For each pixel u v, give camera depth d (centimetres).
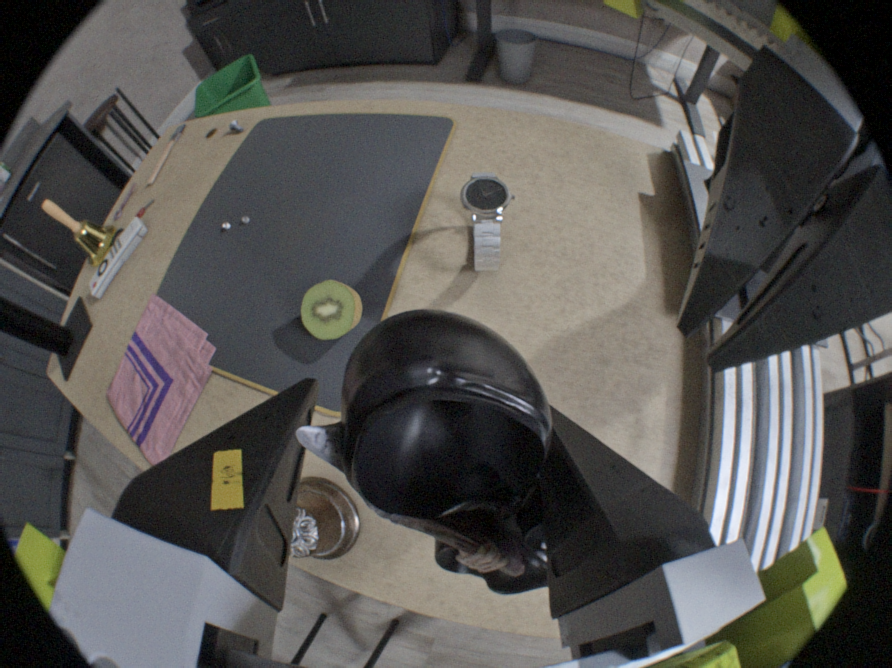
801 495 19.5
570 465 7.3
